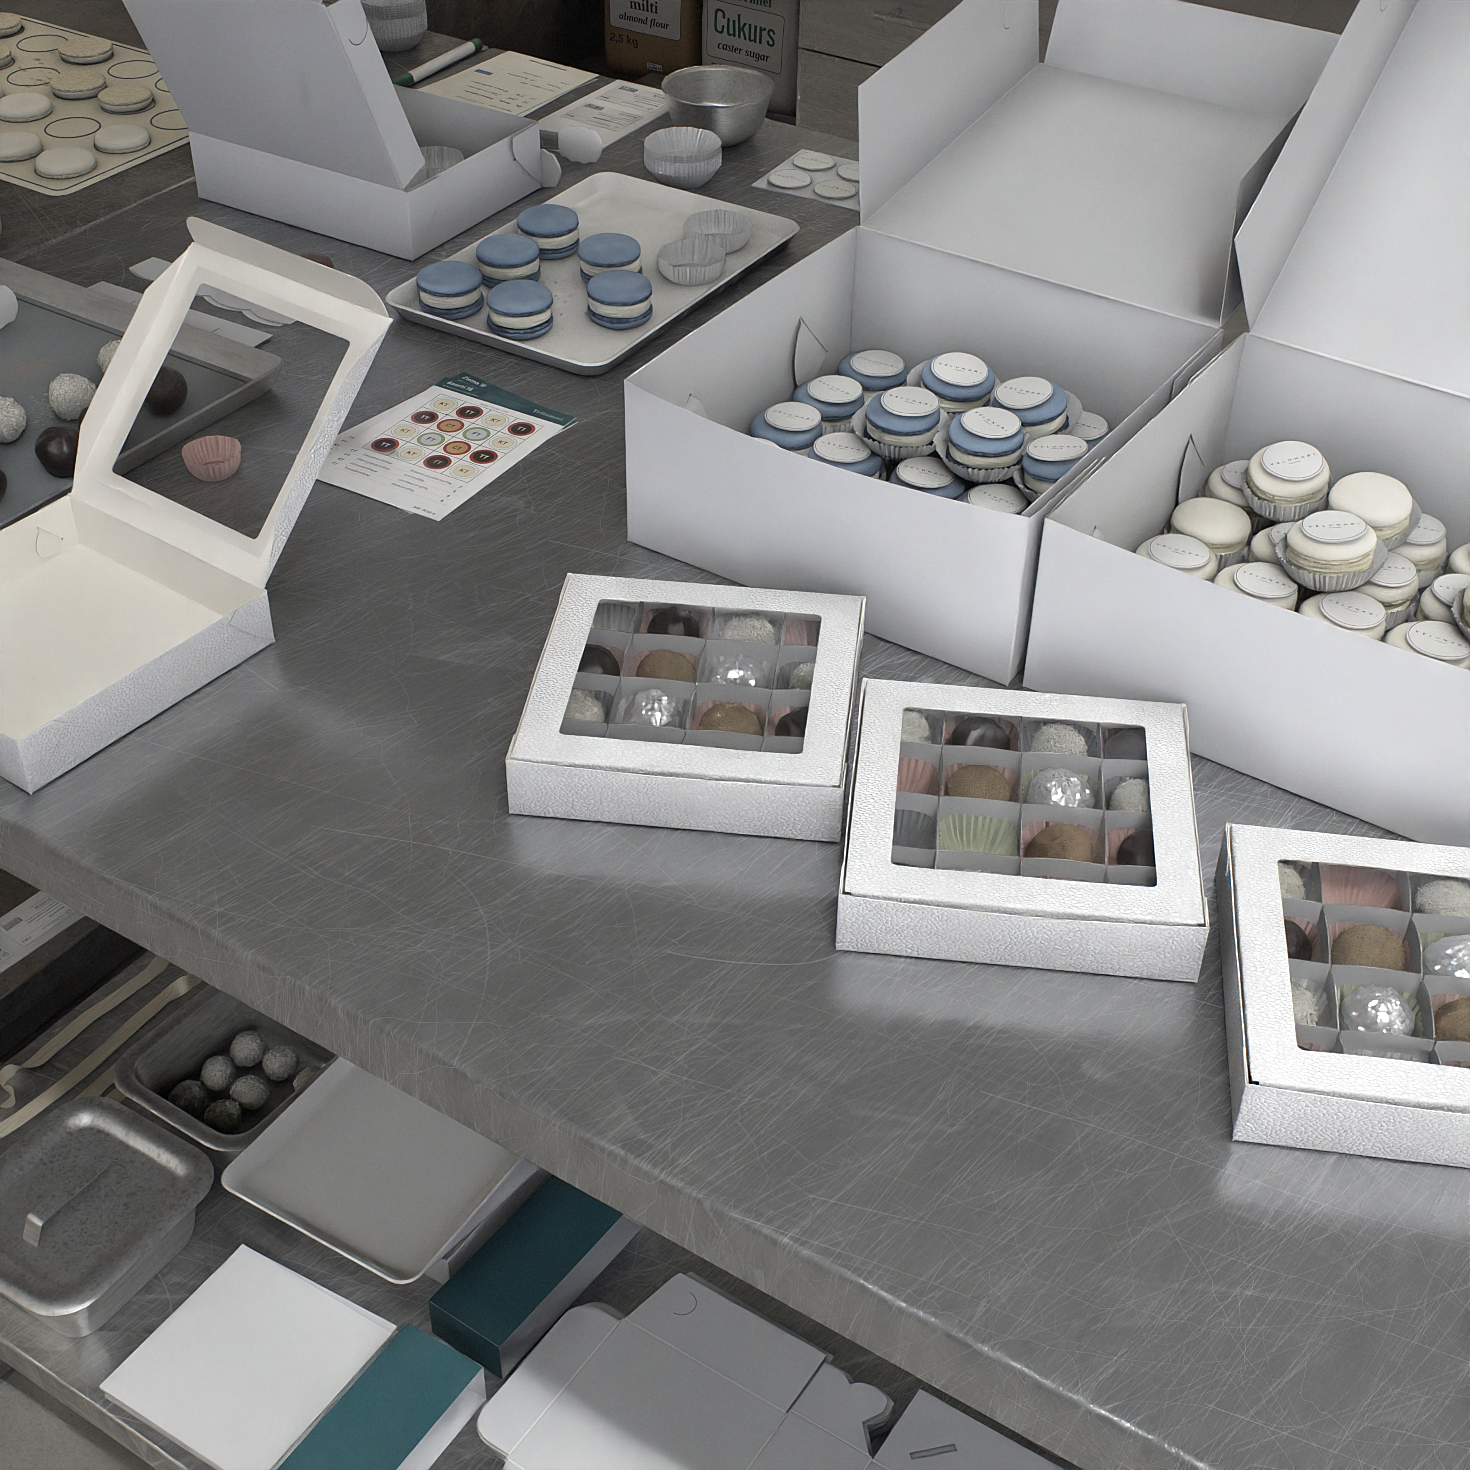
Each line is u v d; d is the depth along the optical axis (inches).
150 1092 63.58
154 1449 56.57
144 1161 61.52
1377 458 45.91
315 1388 57.58
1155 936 34.71
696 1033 34.25
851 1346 59.53
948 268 49.66
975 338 50.26
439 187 57.96
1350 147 46.94
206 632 41.25
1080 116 53.86
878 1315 30.36
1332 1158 32.31
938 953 35.62
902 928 35.30
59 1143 62.02
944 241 49.73
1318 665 37.51
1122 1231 31.09
